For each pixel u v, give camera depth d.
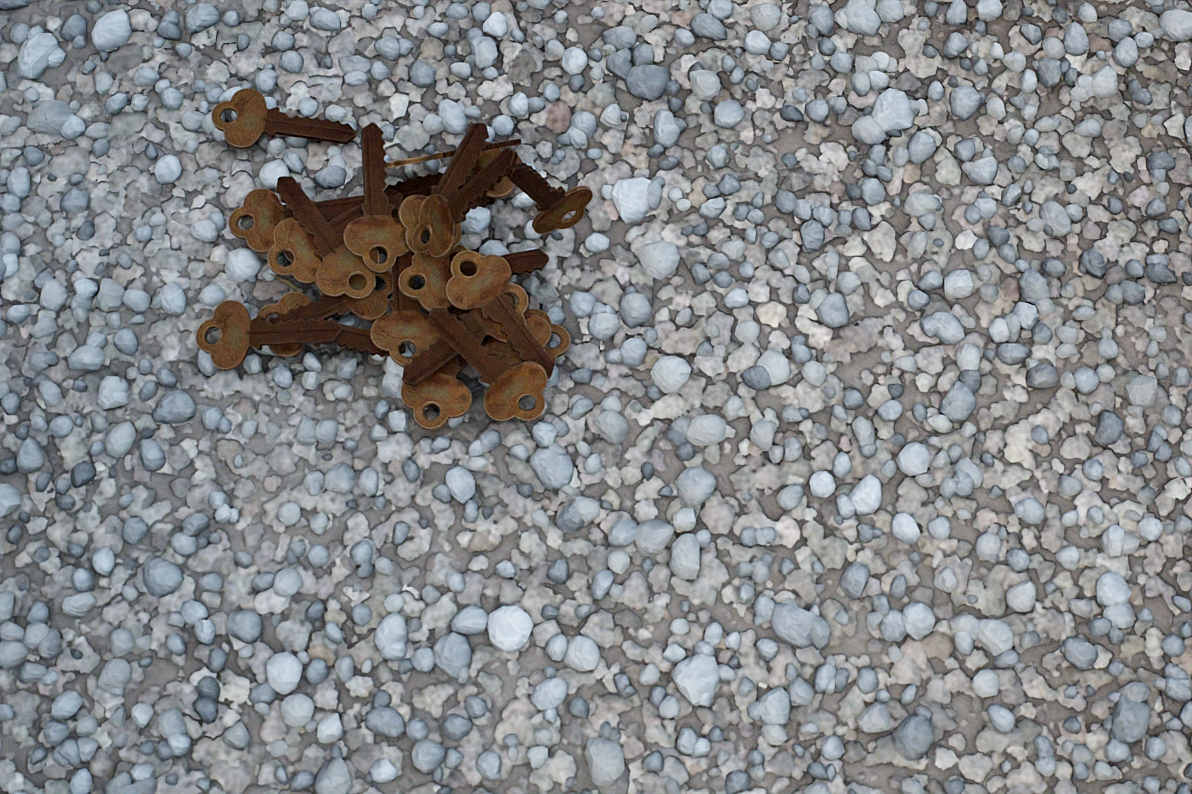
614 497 0.681
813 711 0.658
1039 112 0.761
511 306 0.682
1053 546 0.690
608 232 0.721
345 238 0.686
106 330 0.686
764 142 0.743
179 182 0.712
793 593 0.673
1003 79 0.765
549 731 0.645
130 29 0.734
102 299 0.686
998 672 0.669
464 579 0.663
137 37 0.734
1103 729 0.665
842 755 0.653
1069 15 0.781
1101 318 0.728
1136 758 0.662
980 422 0.706
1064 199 0.747
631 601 0.666
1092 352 0.722
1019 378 0.715
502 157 0.668
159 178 0.709
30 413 0.671
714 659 0.658
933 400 0.708
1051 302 0.726
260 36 0.739
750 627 0.667
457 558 0.666
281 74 0.734
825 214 0.729
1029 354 0.719
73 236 0.699
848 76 0.759
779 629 0.664
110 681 0.635
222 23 0.740
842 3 0.772
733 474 0.688
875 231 0.733
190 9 0.741
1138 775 0.660
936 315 0.716
